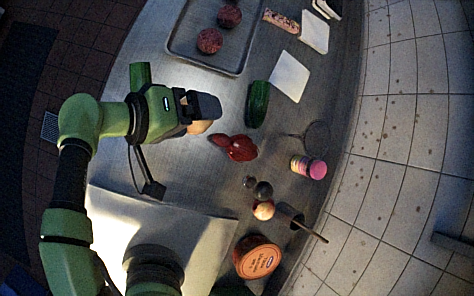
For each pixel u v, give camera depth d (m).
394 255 0.296
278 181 0.566
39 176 0.937
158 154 0.436
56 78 0.932
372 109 0.492
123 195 0.398
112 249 0.392
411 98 0.368
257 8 0.474
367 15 0.546
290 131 0.561
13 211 0.810
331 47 0.597
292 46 0.535
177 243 0.457
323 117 0.607
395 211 0.342
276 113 0.537
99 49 1.034
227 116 0.487
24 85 0.811
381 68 0.477
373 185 0.428
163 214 0.437
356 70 0.556
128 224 0.406
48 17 0.801
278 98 0.535
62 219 0.094
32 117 0.881
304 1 0.538
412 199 0.310
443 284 0.148
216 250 0.500
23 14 0.671
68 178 0.120
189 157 0.464
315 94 0.584
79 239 0.099
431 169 0.283
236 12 0.402
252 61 0.495
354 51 0.576
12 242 0.775
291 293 0.518
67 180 0.119
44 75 0.885
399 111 0.401
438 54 0.283
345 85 0.594
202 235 0.480
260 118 0.470
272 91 0.526
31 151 0.897
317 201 0.573
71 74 0.979
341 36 0.615
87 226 0.112
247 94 0.500
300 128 0.574
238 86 0.489
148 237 0.427
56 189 0.110
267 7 0.492
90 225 0.119
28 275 0.814
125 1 1.037
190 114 0.240
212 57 0.452
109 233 0.388
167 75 0.423
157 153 0.435
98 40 1.019
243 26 0.470
